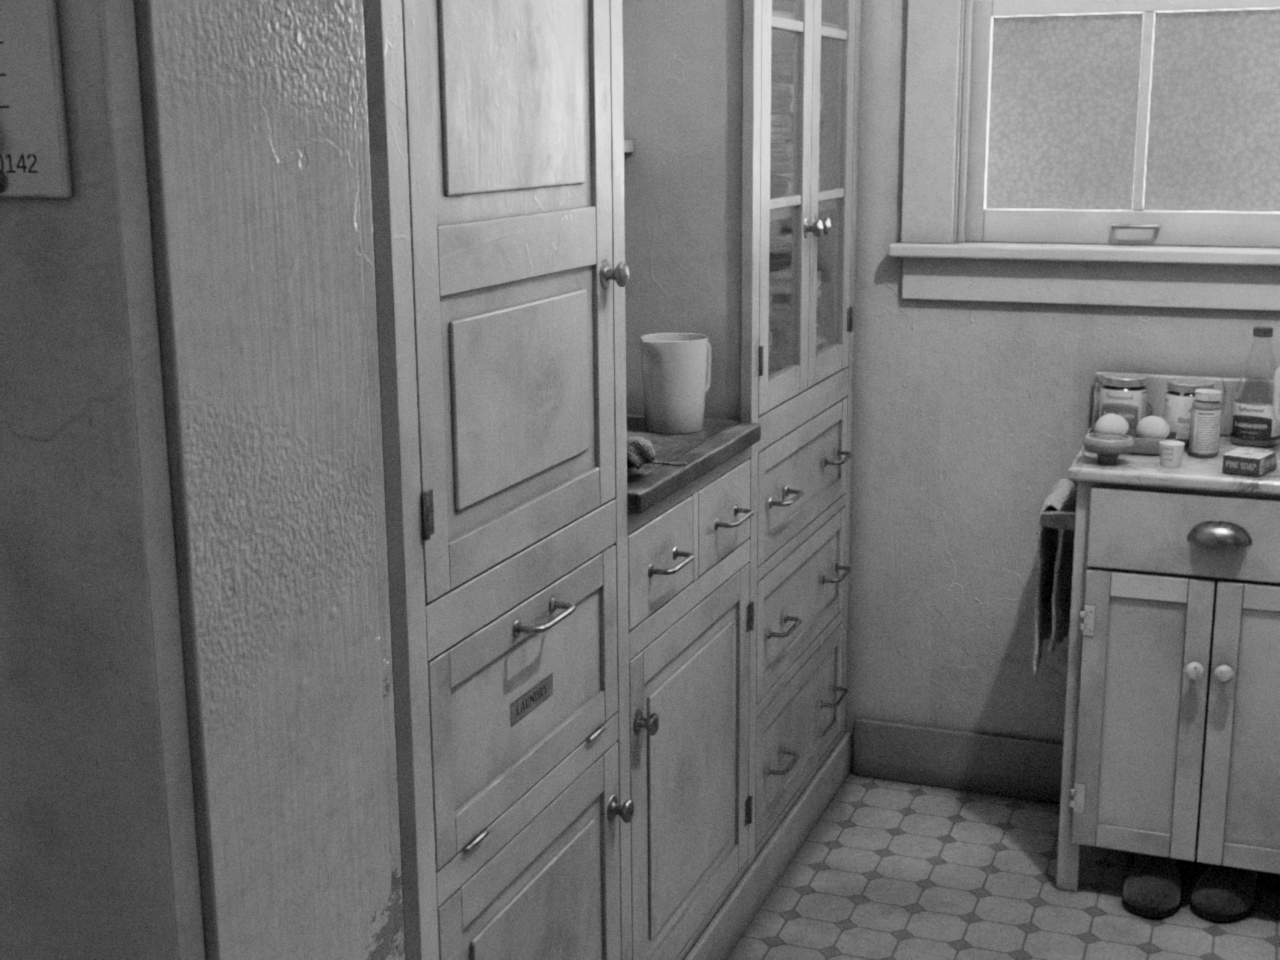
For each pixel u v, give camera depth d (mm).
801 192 2846
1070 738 2881
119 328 592
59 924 667
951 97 3093
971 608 3312
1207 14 2965
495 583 1798
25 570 634
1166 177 3050
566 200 1917
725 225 2614
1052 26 3068
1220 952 2722
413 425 1596
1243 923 2819
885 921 2836
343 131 709
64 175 582
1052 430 3175
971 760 3365
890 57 3139
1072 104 3084
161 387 612
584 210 1953
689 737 2482
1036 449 3195
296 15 669
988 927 2812
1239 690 2741
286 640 696
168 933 646
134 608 617
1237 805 2784
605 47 1976
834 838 3166
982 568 3285
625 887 2259
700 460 2374
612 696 2158
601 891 2192
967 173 3166
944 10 3064
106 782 641
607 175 2011
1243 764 2765
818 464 3112
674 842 2451
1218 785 2782
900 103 3150
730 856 2729
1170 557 2735
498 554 1799
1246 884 2856
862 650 3418
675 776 2433
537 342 1858
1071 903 2896
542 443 1892
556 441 1929
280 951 709
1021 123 3125
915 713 3404
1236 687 2742
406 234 1556
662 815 2390
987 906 2887
